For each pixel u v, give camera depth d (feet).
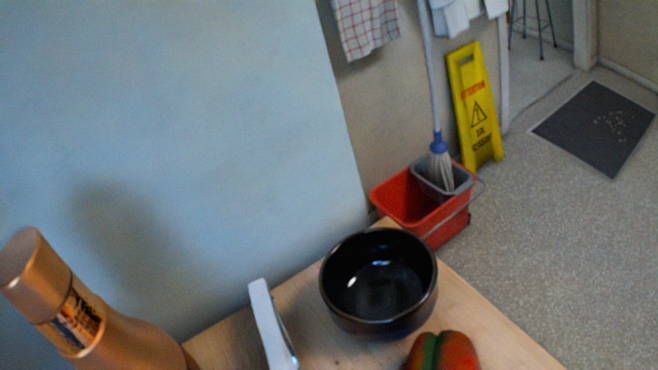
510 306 4.384
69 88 0.954
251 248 1.585
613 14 6.633
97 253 1.229
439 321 1.390
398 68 4.842
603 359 3.410
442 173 4.916
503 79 5.995
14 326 1.116
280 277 1.746
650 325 3.421
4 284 0.646
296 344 1.454
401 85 4.994
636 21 6.146
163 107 1.149
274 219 1.579
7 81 0.817
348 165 1.652
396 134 5.342
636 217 4.629
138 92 1.084
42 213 1.053
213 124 1.265
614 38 6.988
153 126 1.159
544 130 6.513
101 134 1.074
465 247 5.206
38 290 0.703
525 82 7.790
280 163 1.474
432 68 4.156
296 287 1.656
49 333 0.751
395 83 4.928
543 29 8.074
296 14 1.233
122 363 0.905
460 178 5.125
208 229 1.438
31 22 0.789
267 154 1.427
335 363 1.362
